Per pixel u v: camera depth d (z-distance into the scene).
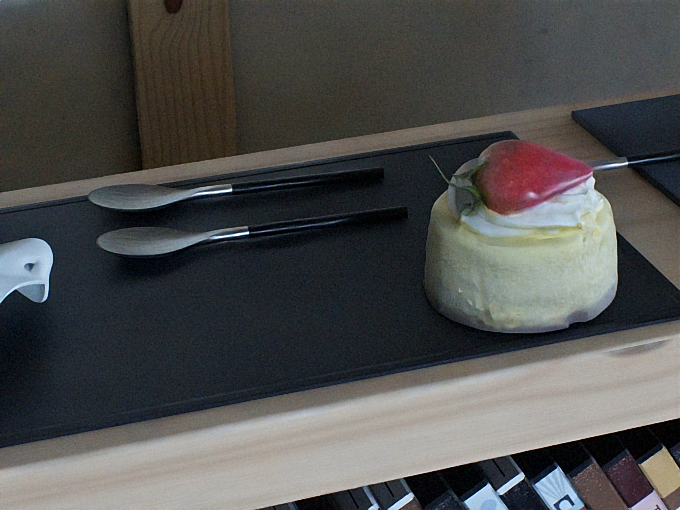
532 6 1.408
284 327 0.651
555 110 0.849
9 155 1.319
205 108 1.337
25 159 1.325
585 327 0.643
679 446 0.703
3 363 0.633
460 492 0.678
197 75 1.322
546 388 0.629
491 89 1.431
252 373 0.621
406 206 0.734
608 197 0.753
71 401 0.607
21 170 1.328
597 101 0.858
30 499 0.578
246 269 0.697
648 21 1.450
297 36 1.352
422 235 0.720
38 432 0.589
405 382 0.614
